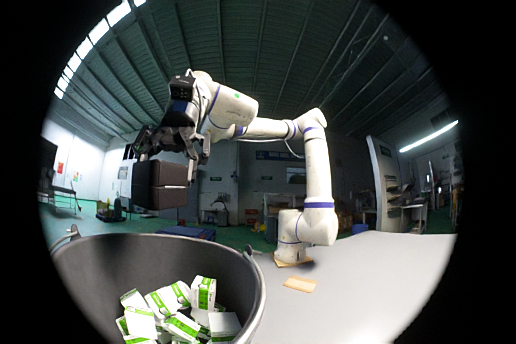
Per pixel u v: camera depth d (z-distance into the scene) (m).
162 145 0.168
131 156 6.073
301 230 0.527
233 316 0.125
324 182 0.515
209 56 2.936
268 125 0.566
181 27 1.447
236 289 0.156
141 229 2.907
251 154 6.666
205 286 0.157
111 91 2.436
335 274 0.360
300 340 0.100
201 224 5.220
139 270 0.147
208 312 0.132
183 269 0.208
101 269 0.060
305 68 3.338
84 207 2.165
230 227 5.305
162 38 1.565
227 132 0.456
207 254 0.214
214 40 2.298
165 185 0.118
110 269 0.082
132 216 4.318
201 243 0.223
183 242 0.225
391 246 0.342
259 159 6.641
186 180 0.155
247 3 1.001
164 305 0.104
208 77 0.281
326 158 0.547
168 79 3.517
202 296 0.139
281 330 0.149
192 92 0.151
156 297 0.107
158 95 4.232
